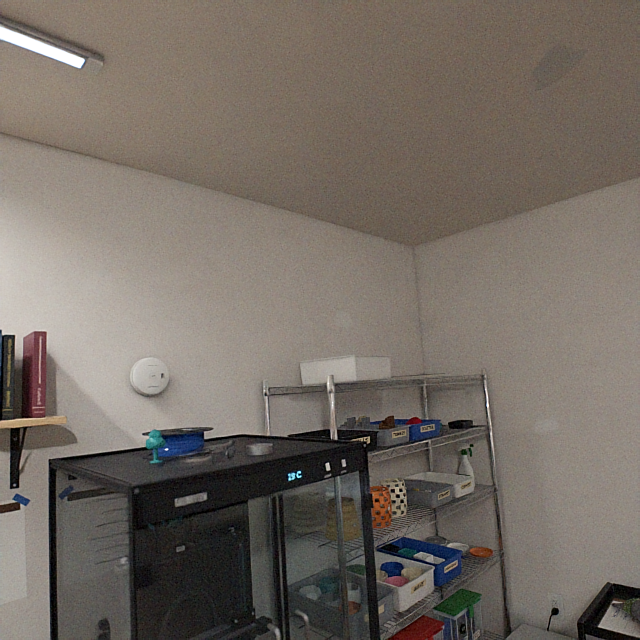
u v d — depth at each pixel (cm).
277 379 197.4
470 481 222.0
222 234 188.5
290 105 135.0
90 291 148.8
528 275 233.4
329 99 133.2
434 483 217.8
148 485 84.0
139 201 165.1
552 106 142.3
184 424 164.9
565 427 216.3
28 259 137.2
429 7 101.0
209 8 97.7
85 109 129.5
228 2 96.5
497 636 233.4
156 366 156.0
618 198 204.5
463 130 154.3
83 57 106.4
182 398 165.8
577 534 209.3
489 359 246.5
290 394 201.2
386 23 105.2
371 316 248.1
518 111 144.4
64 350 140.7
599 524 202.9
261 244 202.1
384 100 135.3
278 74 120.9
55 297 141.1
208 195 186.1
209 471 93.4
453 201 217.2
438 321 271.0
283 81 123.9
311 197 203.0
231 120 140.6
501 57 118.7
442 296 269.9
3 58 106.7
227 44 108.8
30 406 119.9
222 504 93.9
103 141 146.7
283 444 138.1
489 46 114.4
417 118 145.7
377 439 186.3
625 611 172.2
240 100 131.0
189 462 112.5
